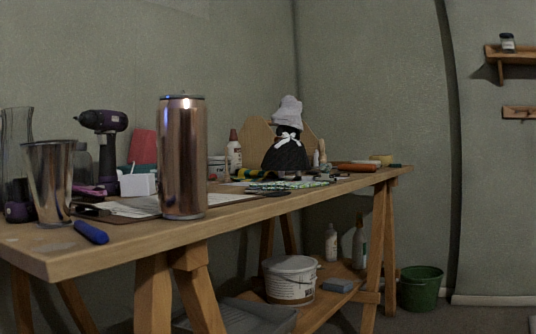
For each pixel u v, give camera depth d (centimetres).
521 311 153.9
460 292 177.9
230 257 170.8
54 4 92.7
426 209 193.6
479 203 170.7
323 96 215.1
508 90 157.6
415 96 190.4
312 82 217.4
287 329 107.1
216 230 55.0
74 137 105.8
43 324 92.8
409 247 199.7
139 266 53.8
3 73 82.6
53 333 95.2
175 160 52.0
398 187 200.0
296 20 217.5
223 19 163.1
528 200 158.0
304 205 77.9
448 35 177.0
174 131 51.5
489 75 161.3
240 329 109.5
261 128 149.2
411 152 194.8
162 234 46.3
